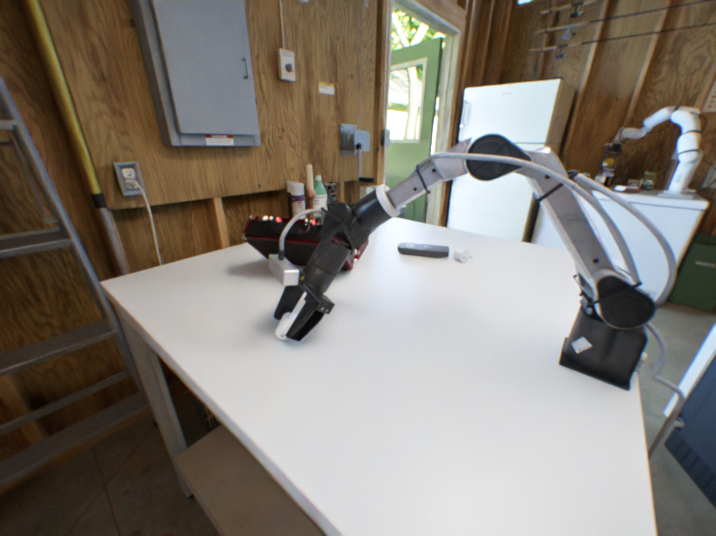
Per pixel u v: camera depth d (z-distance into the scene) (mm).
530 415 388
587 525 277
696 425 1127
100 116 971
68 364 1164
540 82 2306
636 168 2708
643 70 2450
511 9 2974
